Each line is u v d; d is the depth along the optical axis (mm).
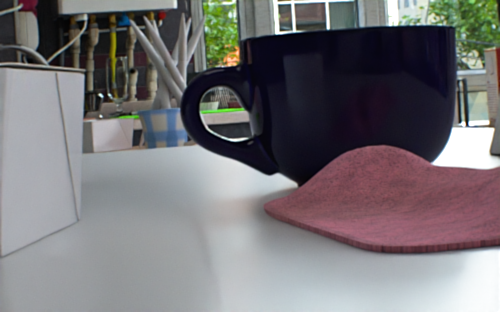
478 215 429
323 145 630
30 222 473
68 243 470
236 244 432
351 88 620
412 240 391
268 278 346
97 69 4181
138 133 3343
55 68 511
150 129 2251
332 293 313
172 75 2750
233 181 763
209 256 404
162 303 315
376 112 623
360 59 619
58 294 341
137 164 1062
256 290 326
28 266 407
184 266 383
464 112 2613
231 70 659
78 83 546
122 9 3891
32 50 3678
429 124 638
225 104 3882
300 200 530
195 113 656
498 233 386
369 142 627
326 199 523
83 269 391
